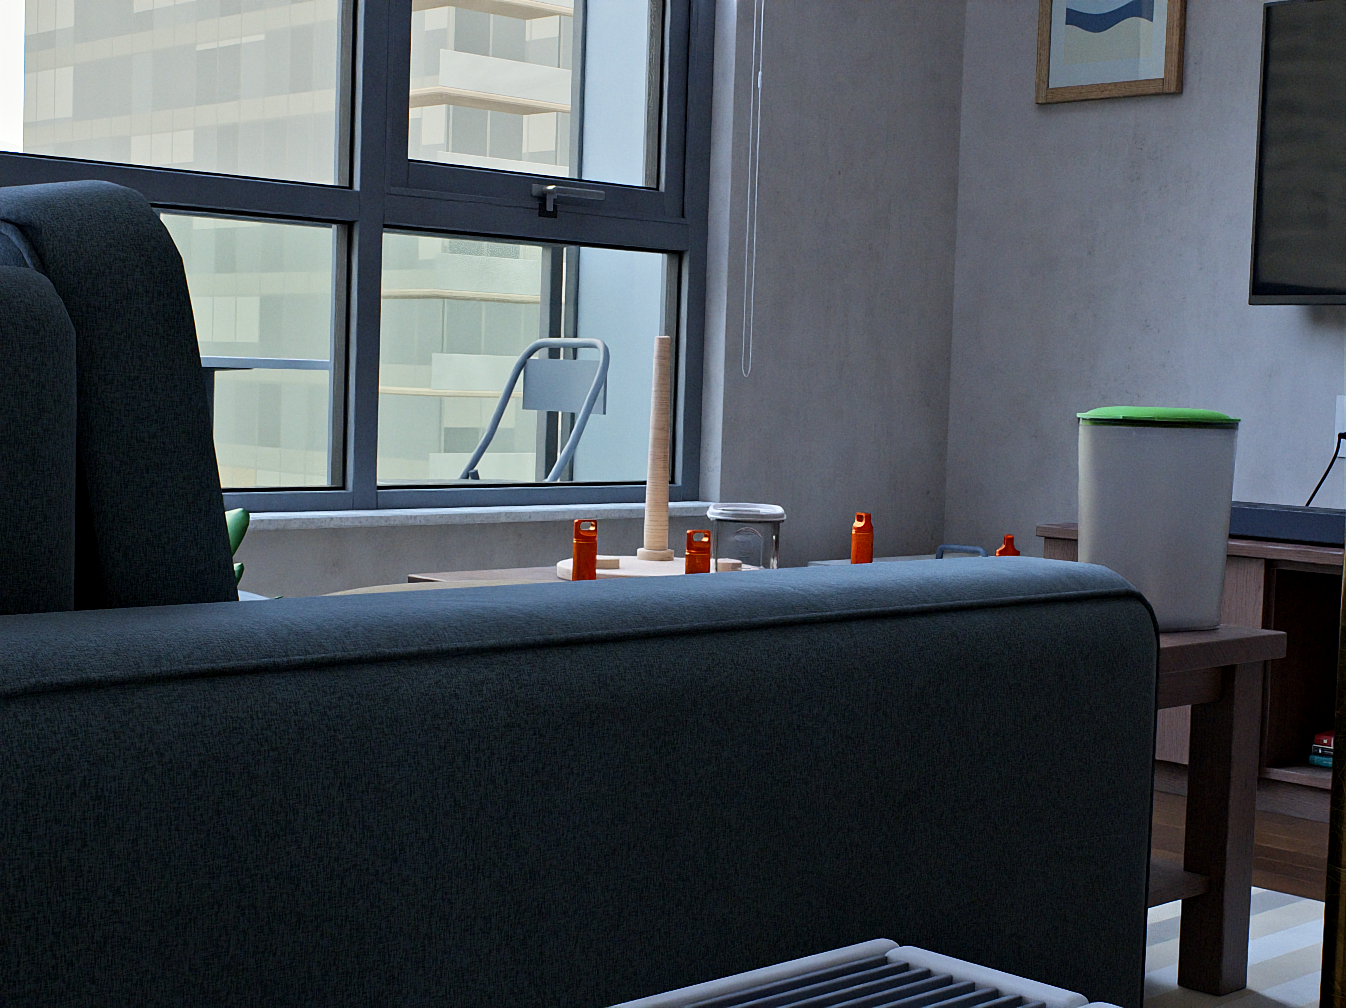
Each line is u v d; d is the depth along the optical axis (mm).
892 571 1286
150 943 863
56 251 1004
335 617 968
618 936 1048
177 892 870
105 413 1019
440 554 3596
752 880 1114
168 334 1040
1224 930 2449
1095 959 1348
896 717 1188
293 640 933
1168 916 2823
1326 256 3790
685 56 4010
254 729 896
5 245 1022
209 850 879
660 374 2917
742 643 1112
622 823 1046
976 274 4475
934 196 4452
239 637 918
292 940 909
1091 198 4260
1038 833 1295
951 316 4520
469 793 973
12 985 823
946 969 886
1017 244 4396
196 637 906
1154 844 3293
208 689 888
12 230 1018
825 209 4216
